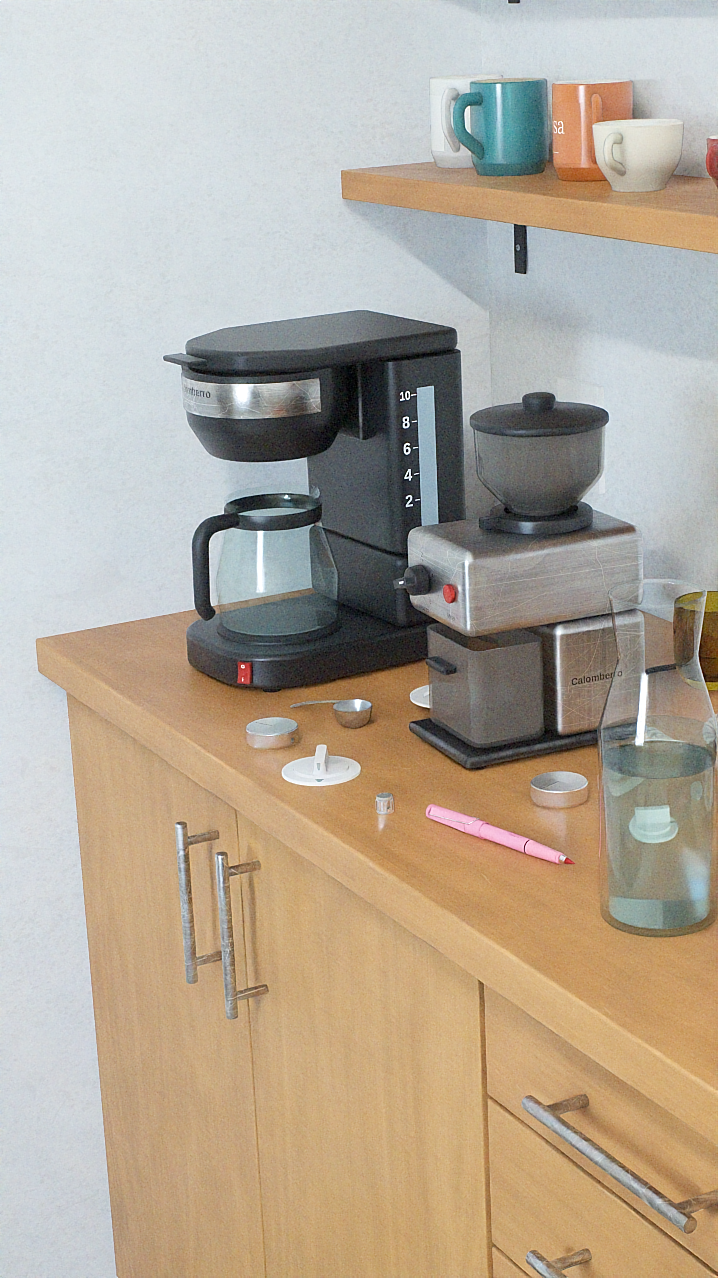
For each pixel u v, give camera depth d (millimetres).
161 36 2415
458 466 2314
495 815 1931
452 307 2664
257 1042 2212
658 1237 1604
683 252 2329
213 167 2479
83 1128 2689
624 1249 1649
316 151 2533
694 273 2319
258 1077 2226
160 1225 2571
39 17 2347
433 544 2028
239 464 2579
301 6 2483
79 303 2442
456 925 1729
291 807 1972
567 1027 1606
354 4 2513
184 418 2533
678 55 2279
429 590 2047
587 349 2518
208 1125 2375
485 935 1697
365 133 2557
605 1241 1672
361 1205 2058
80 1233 2721
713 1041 1518
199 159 2468
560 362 2571
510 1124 1773
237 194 2500
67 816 2581
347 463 2353
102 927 2568
